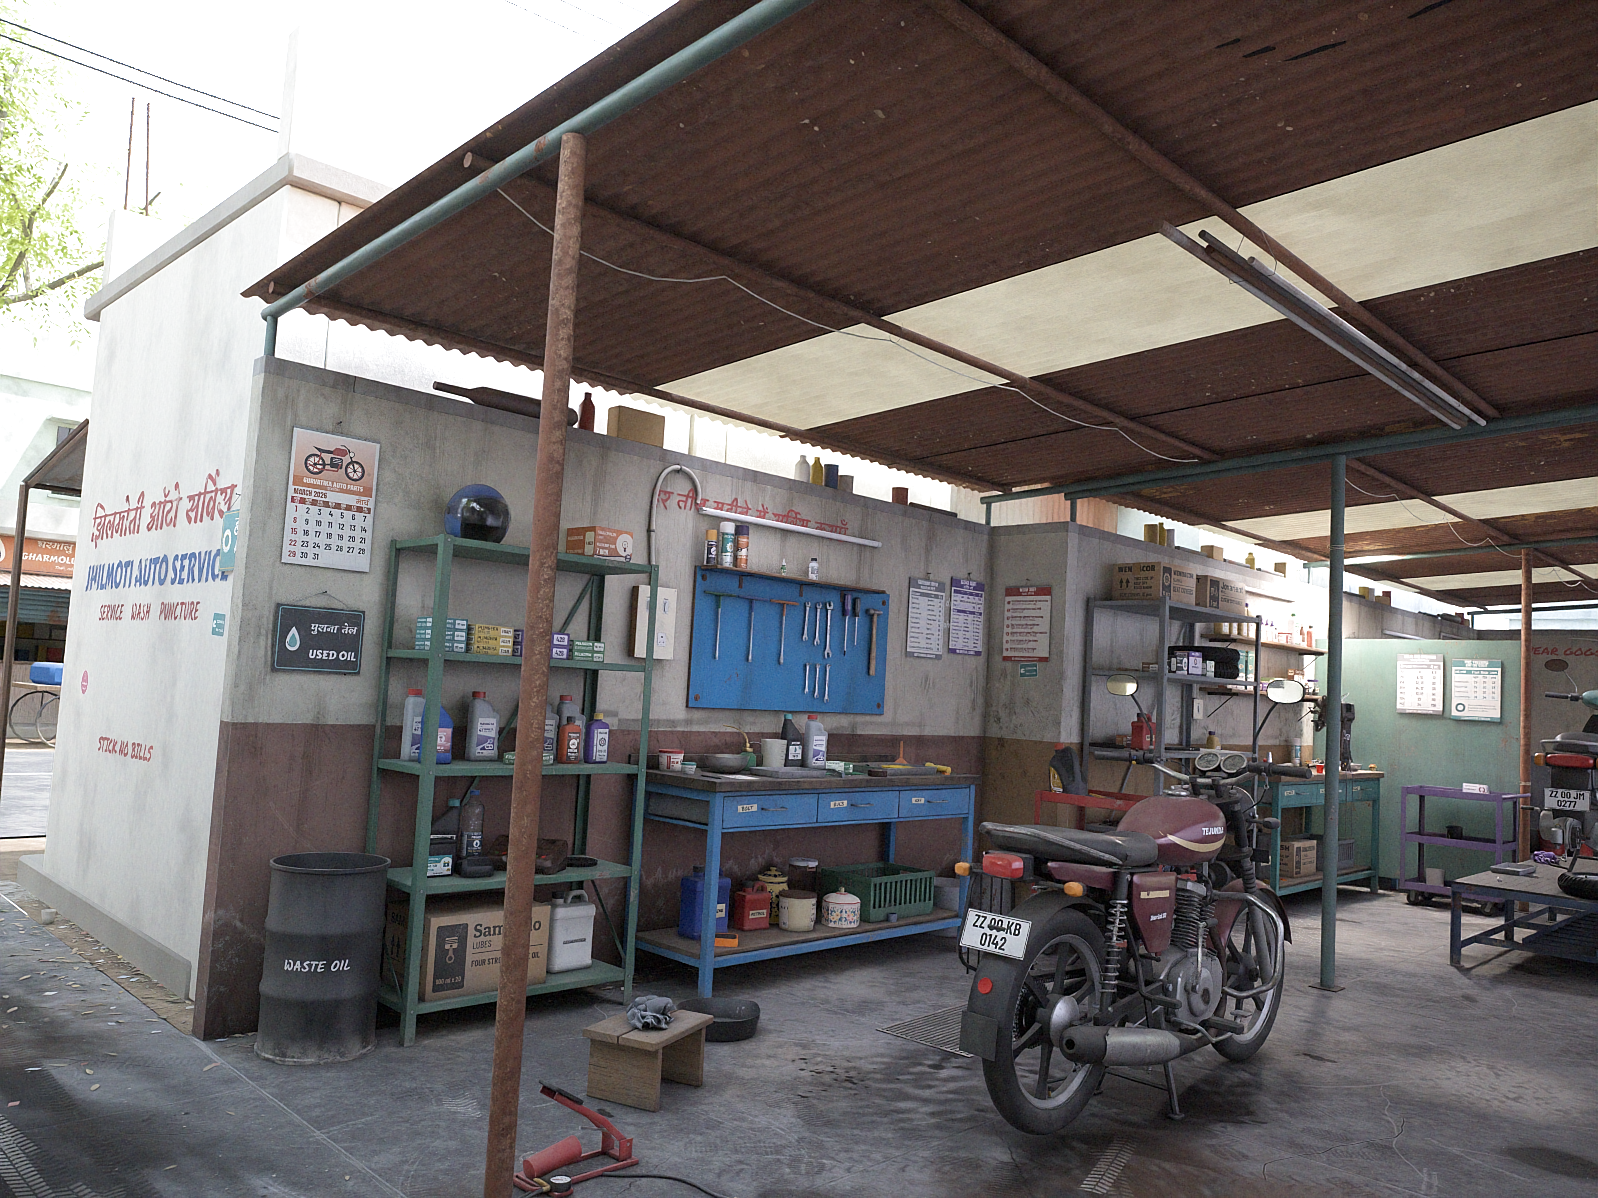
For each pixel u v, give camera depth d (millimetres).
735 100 2630
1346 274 3548
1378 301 3774
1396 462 5880
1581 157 2801
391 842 4077
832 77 2529
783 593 5442
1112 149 2854
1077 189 3075
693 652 5048
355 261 3386
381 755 4043
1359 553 8698
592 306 4004
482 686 4340
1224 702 7388
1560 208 3082
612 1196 2707
